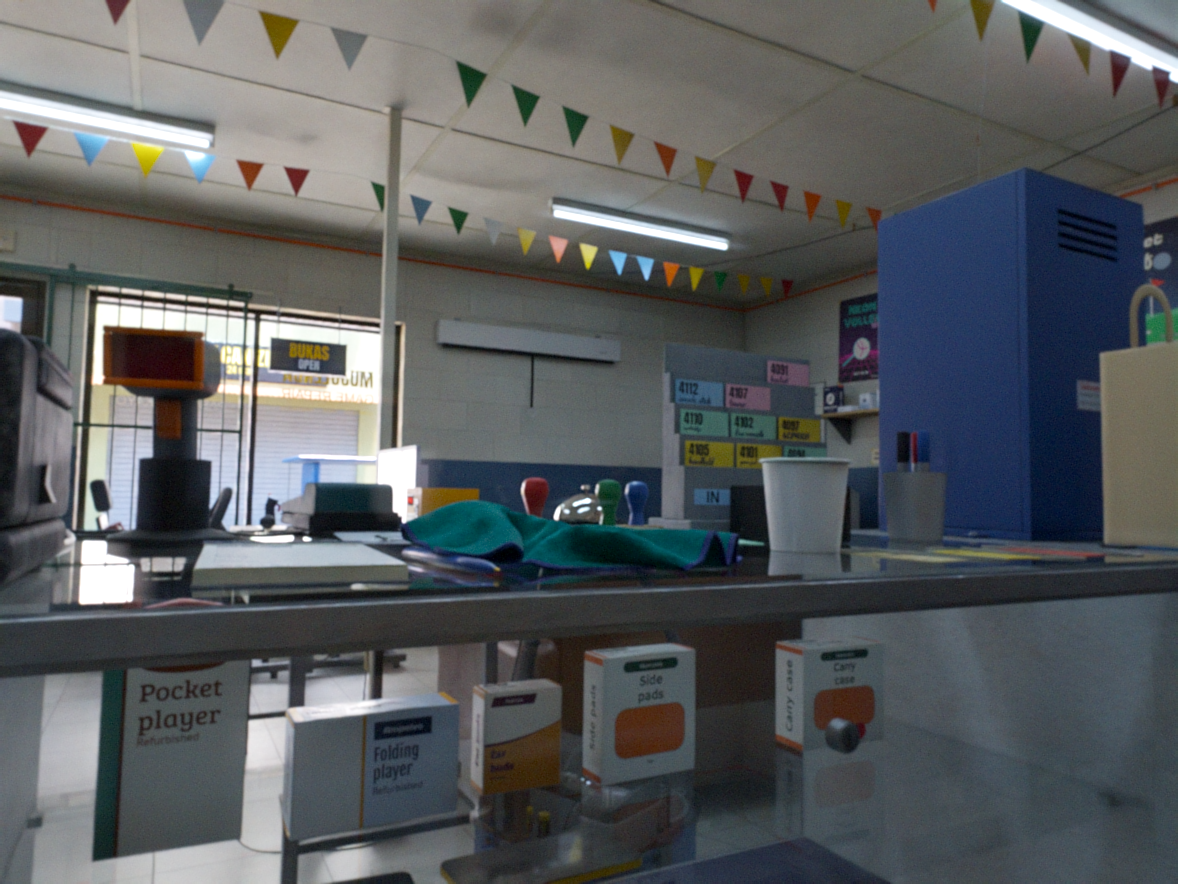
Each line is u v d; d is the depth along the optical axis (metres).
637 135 3.605
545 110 3.386
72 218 4.476
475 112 3.416
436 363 5.409
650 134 3.593
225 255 4.831
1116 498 0.960
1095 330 1.129
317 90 3.254
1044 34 2.777
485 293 5.598
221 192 4.396
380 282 5.259
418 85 3.198
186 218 4.719
